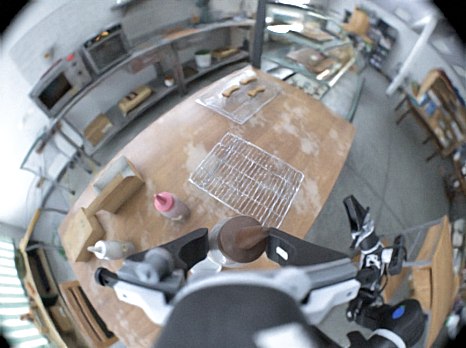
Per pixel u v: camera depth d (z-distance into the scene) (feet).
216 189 1.578
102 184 1.488
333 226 4.210
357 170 4.990
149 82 6.065
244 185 1.594
